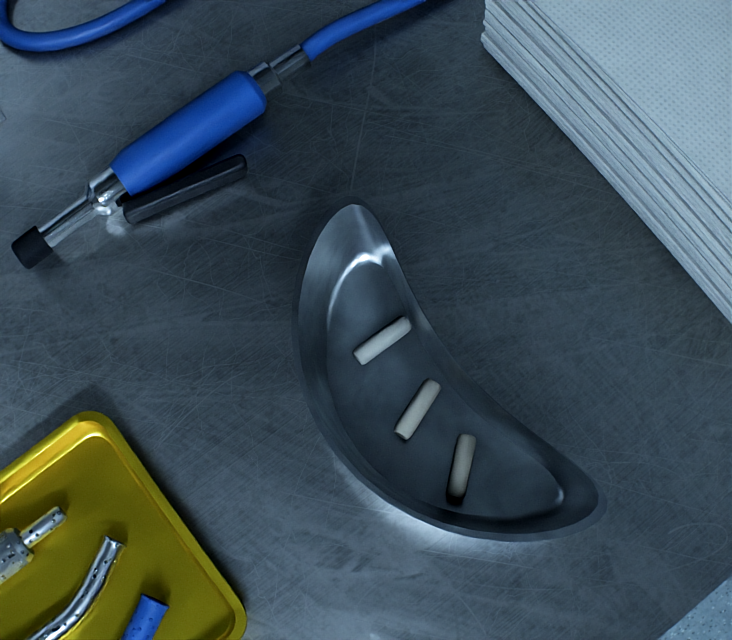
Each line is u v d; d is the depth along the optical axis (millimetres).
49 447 537
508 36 568
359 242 565
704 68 500
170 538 535
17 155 602
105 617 524
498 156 588
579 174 584
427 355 557
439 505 536
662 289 564
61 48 616
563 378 552
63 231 567
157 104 606
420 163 589
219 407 555
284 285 572
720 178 484
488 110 597
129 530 536
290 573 530
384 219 581
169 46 617
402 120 597
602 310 562
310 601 526
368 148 593
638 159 531
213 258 578
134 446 551
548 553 528
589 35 507
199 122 571
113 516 539
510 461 540
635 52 504
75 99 610
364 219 550
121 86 611
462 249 574
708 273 545
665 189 527
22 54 621
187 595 526
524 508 533
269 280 574
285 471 545
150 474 547
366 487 541
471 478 539
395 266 539
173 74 612
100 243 584
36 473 546
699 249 539
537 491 535
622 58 503
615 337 557
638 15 510
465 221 579
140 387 560
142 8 615
